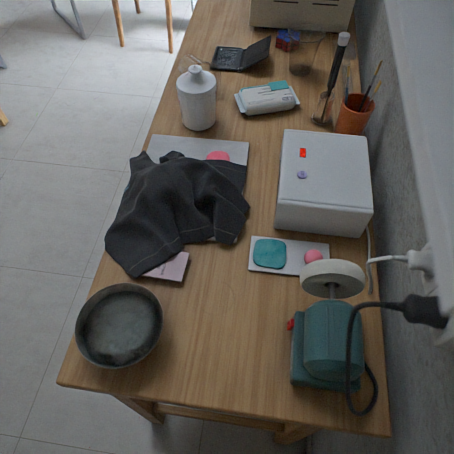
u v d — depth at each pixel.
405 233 0.653
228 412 0.572
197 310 0.652
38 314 1.482
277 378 0.590
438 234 0.190
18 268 1.596
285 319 0.642
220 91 0.985
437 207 0.194
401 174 0.704
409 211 0.647
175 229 0.706
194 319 0.643
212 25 1.164
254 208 0.773
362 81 1.095
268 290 0.672
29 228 1.709
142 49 2.497
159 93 2.241
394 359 0.635
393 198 0.731
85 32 2.615
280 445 1.231
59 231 1.699
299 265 0.693
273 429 1.034
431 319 0.406
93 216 1.744
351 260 0.705
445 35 0.278
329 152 0.736
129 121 2.105
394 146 0.761
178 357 0.608
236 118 0.926
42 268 1.595
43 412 1.288
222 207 0.710
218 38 1.124
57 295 1.527
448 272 0.176
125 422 1.270
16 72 2.362
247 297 0.665
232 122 0.918
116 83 2.296
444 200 0.193
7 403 1.304
